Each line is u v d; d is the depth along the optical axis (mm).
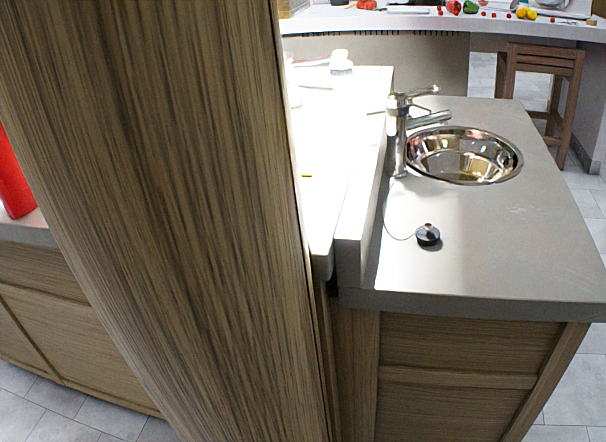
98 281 383
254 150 365
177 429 597
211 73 303
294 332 520
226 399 499
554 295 584
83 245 354
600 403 1132
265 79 355
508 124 1102
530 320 612
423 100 1296
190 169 327
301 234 488
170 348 430
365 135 884
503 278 632
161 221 339
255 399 520
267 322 465
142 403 1198
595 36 1807
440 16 2008
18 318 1114
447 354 757
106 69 262
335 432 947
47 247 818
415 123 867
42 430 1264
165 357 441
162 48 271
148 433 1264
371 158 796
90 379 1215
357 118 963
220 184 350
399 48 2430
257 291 434
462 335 716
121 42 256
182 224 348
